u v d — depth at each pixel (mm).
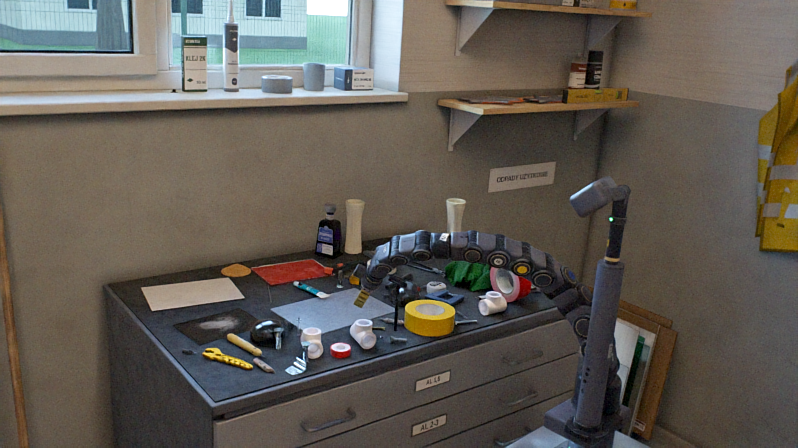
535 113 3124
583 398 1559
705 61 2975
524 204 3232
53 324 2145
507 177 3120
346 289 2246
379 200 2745
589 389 1545
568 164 3339
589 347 1530
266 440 1680
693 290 3143
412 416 1949
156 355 1867
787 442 2894
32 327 2112
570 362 2317
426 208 2895
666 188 3188
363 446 1870
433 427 2007
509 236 3228
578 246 3541
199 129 2256
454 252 1590
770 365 2911
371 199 2721
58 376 2194
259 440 1668
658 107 3171
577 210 1455
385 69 2711
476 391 2080
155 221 2249
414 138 2768
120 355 2144
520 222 3247
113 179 2140
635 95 3255
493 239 1596
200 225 2341
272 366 1751
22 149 1976
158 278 2243
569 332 2273
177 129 2215
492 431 2171
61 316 2153
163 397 1862
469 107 2650
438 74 2757
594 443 1553
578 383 1668
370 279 1725
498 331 2069
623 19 3258
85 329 2206
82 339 2208
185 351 1781
